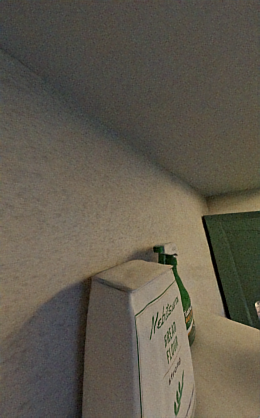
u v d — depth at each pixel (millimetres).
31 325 133
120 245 251
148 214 356
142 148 419
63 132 222
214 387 166
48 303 147
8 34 169
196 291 460
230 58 201
